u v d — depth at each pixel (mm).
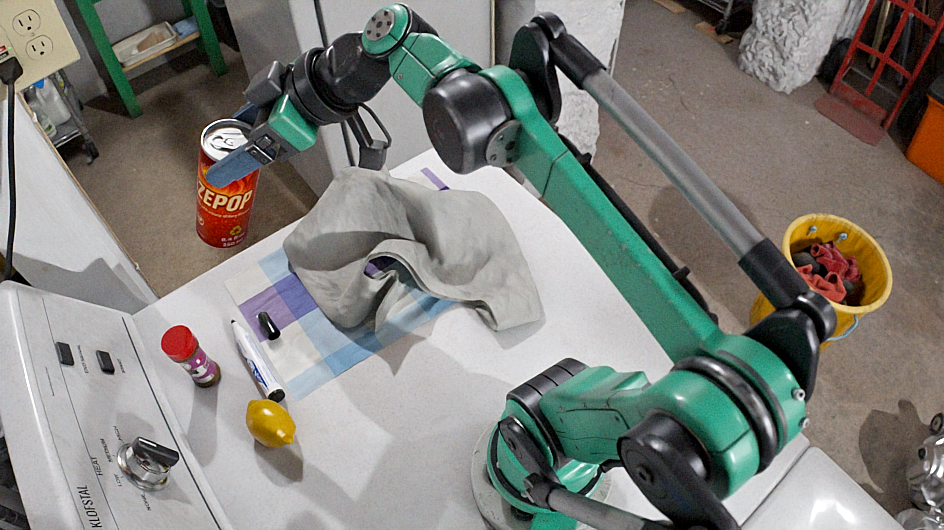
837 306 1340
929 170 2151
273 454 606
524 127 298
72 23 2250
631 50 2687
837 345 1673
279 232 808
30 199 698
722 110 2405
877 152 2257
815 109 2433
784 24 2281
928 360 1615
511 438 409
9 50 552
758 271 237
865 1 2407
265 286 748
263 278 757
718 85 2522
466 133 291
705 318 250
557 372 421
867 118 2399
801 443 601
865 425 1495
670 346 267
